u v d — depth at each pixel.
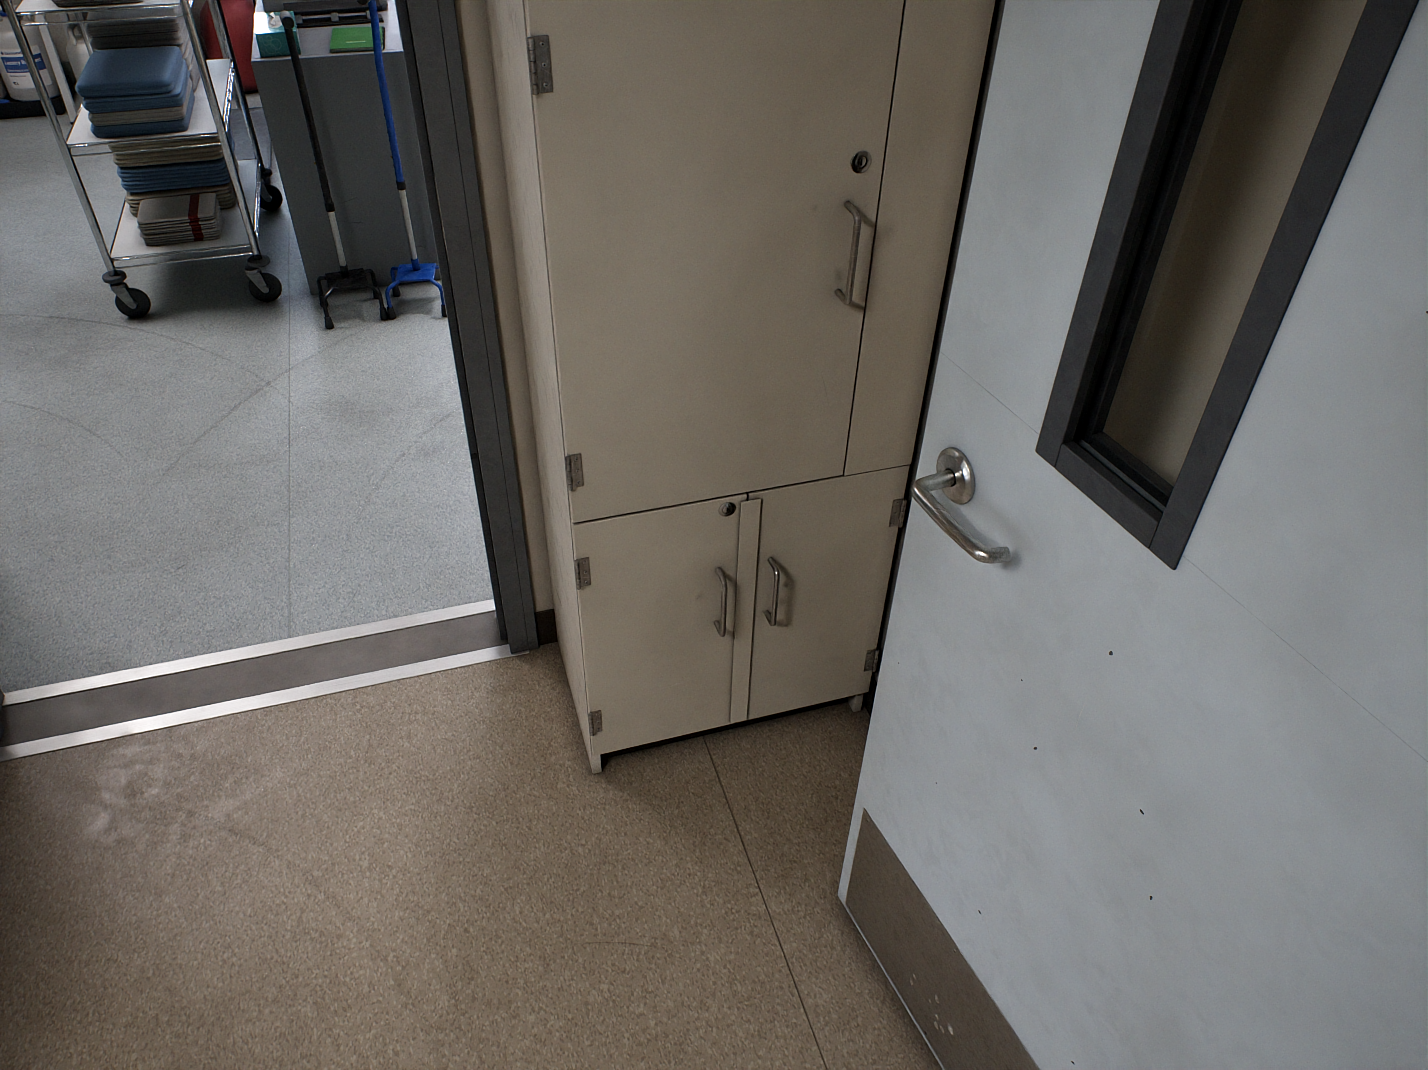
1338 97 0.645
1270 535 0.783
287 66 3.008
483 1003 1.692
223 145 3.073
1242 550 0.811
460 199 1.603
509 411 1.887
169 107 3.012
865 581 1.878
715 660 1.894
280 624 2.321
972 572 1.168
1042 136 0.889
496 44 1.414
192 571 2.444
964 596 1.196
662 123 1.235
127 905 1.808
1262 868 0.882
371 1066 1.615
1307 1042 0.888
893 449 1.689
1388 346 0.661
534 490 2.018
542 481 1.945
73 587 2.396
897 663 1.392
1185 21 0.730
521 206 1.473
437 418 2.934
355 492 2.678
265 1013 1.673
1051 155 0.885
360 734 2.096
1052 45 0.851
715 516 1.666
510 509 2.014
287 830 1.927
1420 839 0.735
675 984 1.722
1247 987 0.938
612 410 1.476
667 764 2.056
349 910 1.810
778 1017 1.685
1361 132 0.640
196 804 1.965
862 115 1.304
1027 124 0.902
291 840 1.911
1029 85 0.887
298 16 3.202
